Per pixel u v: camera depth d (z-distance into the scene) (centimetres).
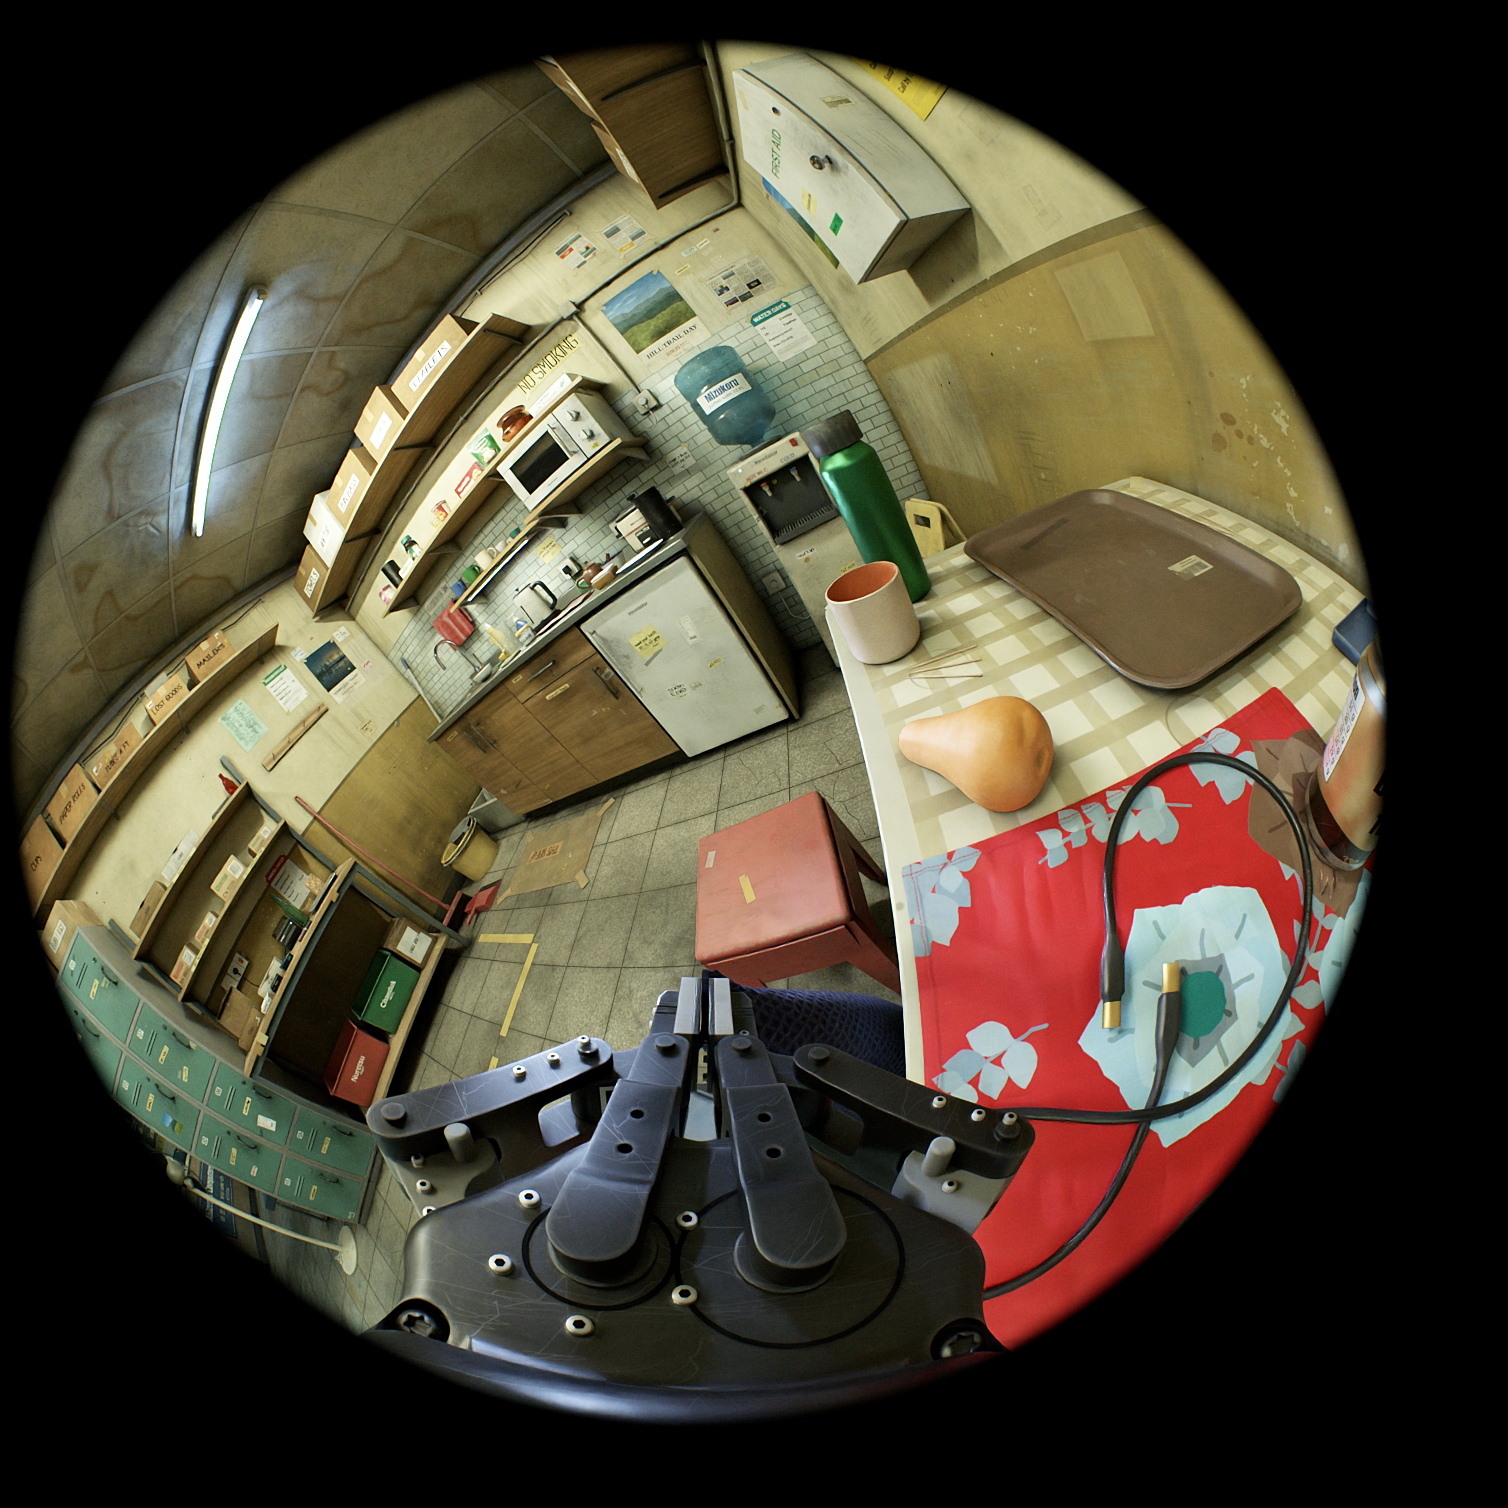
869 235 30.3
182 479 47.3
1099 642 21.6
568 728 182.5
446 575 196.5
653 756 186.0
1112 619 21.7
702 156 38.6
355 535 160.3
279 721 161.0
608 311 105.4
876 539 38.4
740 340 111.3
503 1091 5.5
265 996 91.6
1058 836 16.8
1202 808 10.4
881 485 34.6
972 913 17.7
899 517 36.6
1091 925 12.5
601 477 157.1
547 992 127.7
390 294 66.9
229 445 61.1
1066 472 47.1
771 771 149.8
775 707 157.4
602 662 156.3
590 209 68.5
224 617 129.8
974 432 73.1
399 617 218.8
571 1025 110.5
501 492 163.8
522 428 126.9
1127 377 18.7
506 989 140.3
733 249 82.7
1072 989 11.2
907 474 136.0
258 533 122.9
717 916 64.3
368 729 217.2
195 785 103.2
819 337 105.3
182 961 59.5
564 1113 6.8
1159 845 11.7
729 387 105.0
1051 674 23.9
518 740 193.3
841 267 63.8
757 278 91.1
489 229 64.1
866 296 67.7
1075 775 18.2
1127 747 16.3
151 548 49.5
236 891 98.5
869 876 94.2
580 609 138.9
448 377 106.1
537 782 213.1
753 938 57.2
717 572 138.8
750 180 47.1
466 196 39.6
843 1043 16.4
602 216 71.8
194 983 65.8
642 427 140.7
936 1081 12.4
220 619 127.1
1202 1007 5.2
